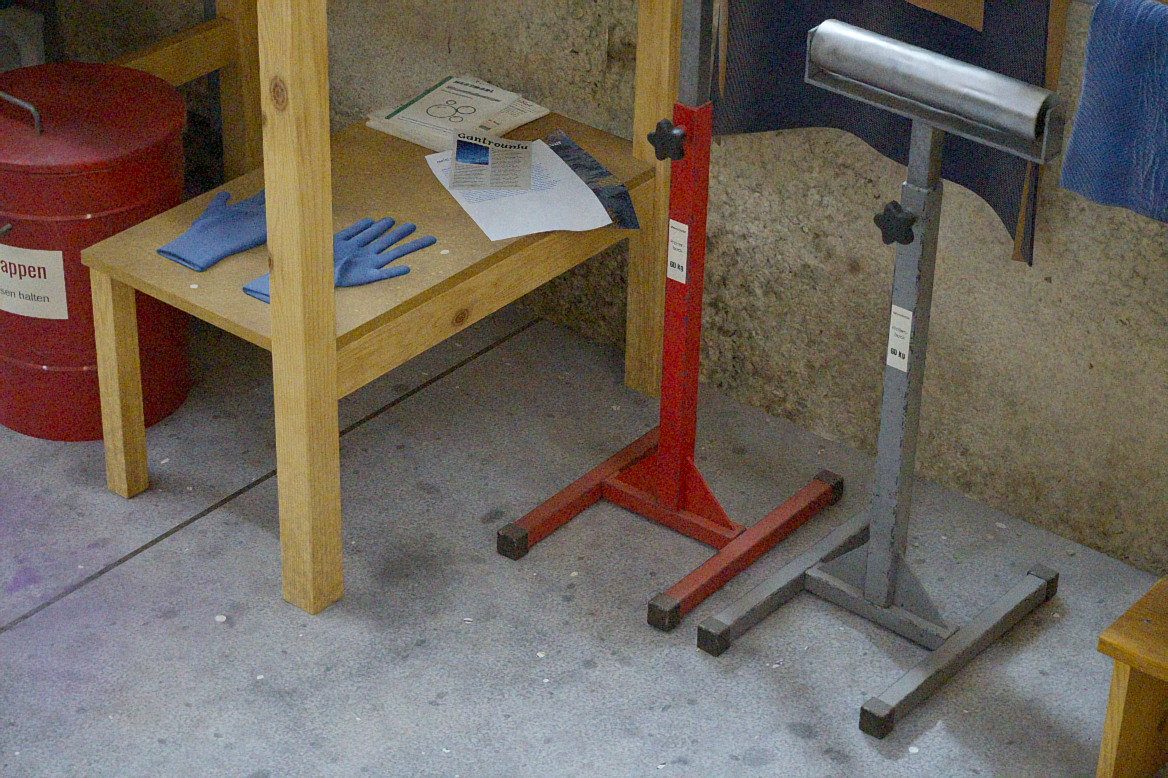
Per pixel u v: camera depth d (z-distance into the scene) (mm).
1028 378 2939
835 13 2878
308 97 2534
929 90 2498
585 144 3125
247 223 2909
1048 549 2975
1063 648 2814
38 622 2811
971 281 2937
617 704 2713
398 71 3398
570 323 3377
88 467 3075
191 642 2787
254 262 2853
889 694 2691
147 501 3016
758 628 2832
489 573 2909
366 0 3383
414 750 2641
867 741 2670
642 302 3184
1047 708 2724
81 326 3041
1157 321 2799
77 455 3097
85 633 2796
